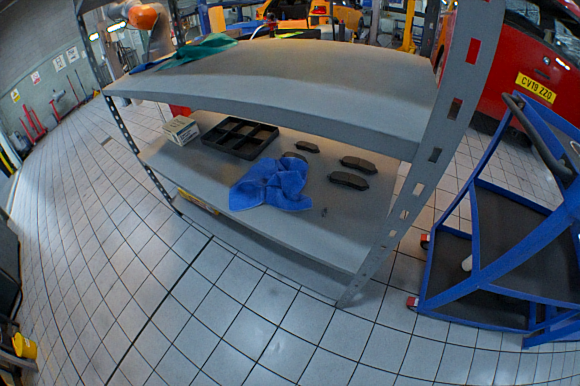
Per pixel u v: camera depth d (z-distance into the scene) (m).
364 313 0.787
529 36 0.786
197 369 0.586
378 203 0.590
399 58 0.418
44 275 0.672
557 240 0.402
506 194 0.583
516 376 0.338
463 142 1.667
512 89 1.175
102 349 0.511
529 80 1.008
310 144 0.771
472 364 0.500
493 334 0.569
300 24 3.406
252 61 0.398
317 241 0.514
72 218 1.118
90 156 1.802
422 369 0.558
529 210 0.528
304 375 0.605
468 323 0.552
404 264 0.936
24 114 2.215
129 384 0.429
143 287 0.835
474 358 0.519
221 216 1.022
